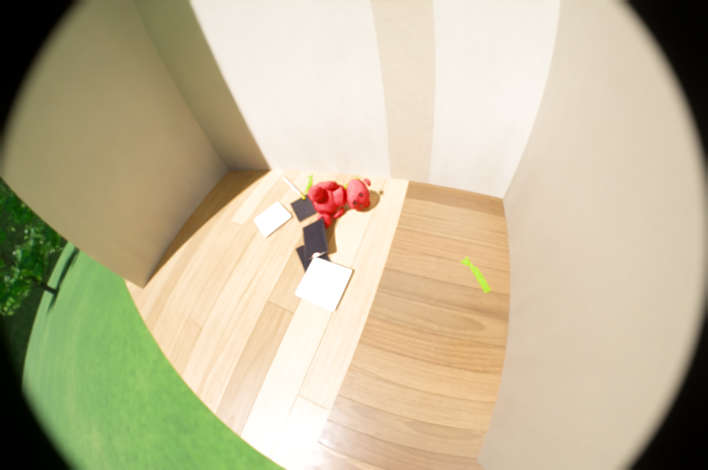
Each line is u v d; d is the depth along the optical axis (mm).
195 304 470
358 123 485
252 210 651
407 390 288
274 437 258
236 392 319
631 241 72
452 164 479
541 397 135
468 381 270
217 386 328
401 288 406
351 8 238
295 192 656
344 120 491
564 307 163
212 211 714
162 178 579
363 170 623
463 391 262
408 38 265
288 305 429
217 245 590
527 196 329
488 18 169
